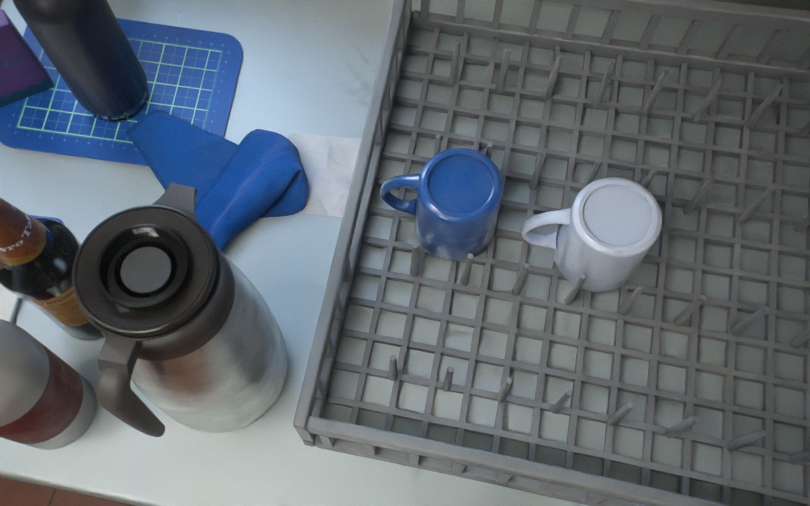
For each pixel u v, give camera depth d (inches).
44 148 37.33
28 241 27.06
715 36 39.10
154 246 24.00
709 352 33.90
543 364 33.35
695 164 36.84
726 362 33.47
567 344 33.79
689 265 34.75
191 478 32.39
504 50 39.05
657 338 33.69
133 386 33.67
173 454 32.71
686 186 36.48
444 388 32.60
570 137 37.41
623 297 34.31
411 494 32.06
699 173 36.21
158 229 23.65
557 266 34.74
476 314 34.20
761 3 39.01
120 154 37.21
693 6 34.98
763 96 37.46
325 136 37.56
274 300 34.86
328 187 36.66
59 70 34.52
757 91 38.05
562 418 33.01
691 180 36.58
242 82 38.61
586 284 33.94
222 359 26.14
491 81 38.48
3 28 34.44
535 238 34.41
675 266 34.92
